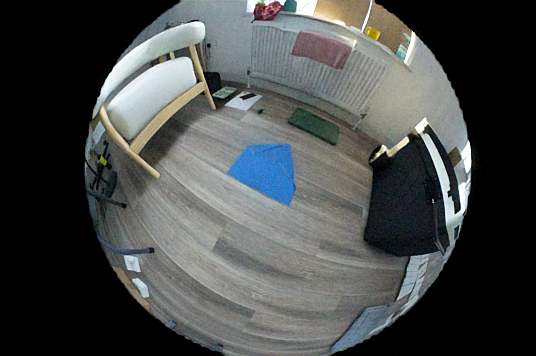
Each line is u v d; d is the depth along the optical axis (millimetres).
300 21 417
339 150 737
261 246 405
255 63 758
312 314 255
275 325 216
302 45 456
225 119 723
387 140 836
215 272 317
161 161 496
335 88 698
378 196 521
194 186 475
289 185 554
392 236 298
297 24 406
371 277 345
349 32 361
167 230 347
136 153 296
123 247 184
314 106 974
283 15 399
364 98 645
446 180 132
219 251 365
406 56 244
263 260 377
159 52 260
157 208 378
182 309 162
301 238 441
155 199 394
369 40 329
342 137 819
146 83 220
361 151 784
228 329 165
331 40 366
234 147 617
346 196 570
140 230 293
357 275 358
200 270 306
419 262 318
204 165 536
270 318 238
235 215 450
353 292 309
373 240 394
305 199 532
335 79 646
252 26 519
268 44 588
